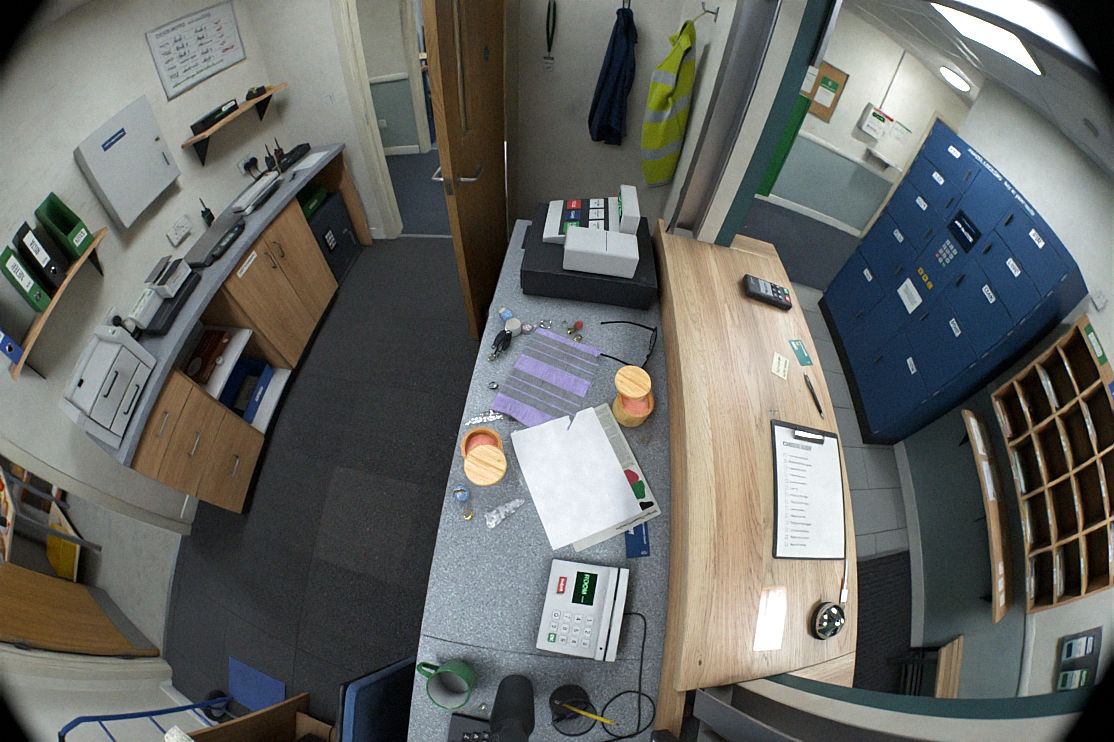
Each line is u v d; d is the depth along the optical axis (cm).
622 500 74.7
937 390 118.4
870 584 131.9
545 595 63.9
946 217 101.4
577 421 84.0
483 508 72.6
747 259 101.3
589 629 56.6
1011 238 58.2
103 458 73.8
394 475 161.7
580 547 69.3
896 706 16.2
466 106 111.5
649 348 95.9
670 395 86.5
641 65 131.6
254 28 91.8
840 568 53.7
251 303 134.0
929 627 96.8
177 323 94.5
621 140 165.5
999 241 66.7
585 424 83.7
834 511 60.1
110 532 108.0
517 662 56.3
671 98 96.9
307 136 170.0
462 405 183.2
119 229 70.6
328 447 165.8
